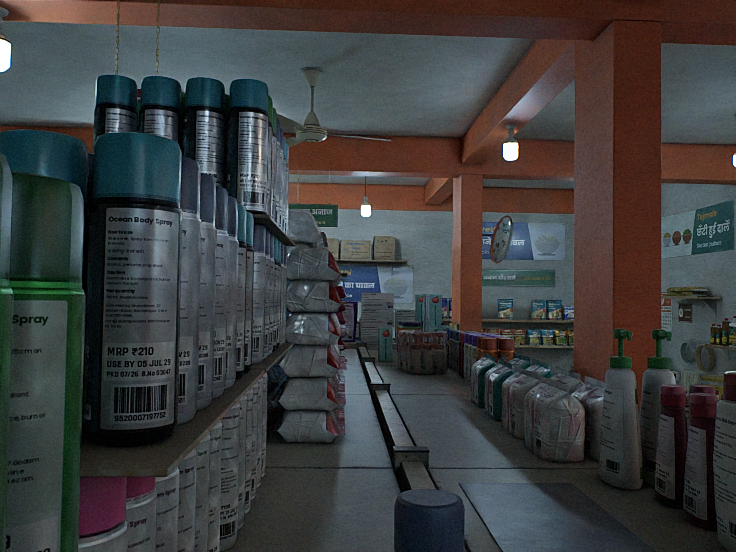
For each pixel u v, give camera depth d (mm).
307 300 1335
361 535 822
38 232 212
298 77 4465
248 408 894
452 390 2133
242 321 617
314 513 903
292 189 8578
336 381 1555
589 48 2939
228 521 766
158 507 467
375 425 1530
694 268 7263
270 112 839
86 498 347
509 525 859
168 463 312
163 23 2788
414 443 1360
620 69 2675
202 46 3933
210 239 462
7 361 179
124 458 320
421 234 8638
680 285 7556
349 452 1261
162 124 766
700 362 7061
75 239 226
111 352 340
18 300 206
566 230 8730
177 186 365
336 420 1428
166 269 354
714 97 4765
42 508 211
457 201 6222
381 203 8627
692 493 879
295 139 4465
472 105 5051
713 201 6914
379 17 2696
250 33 3727
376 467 1153
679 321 7555
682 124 5503
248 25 2796
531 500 968
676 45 3810
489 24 2749
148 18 2740
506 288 8666
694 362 7232
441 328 3262
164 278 353
